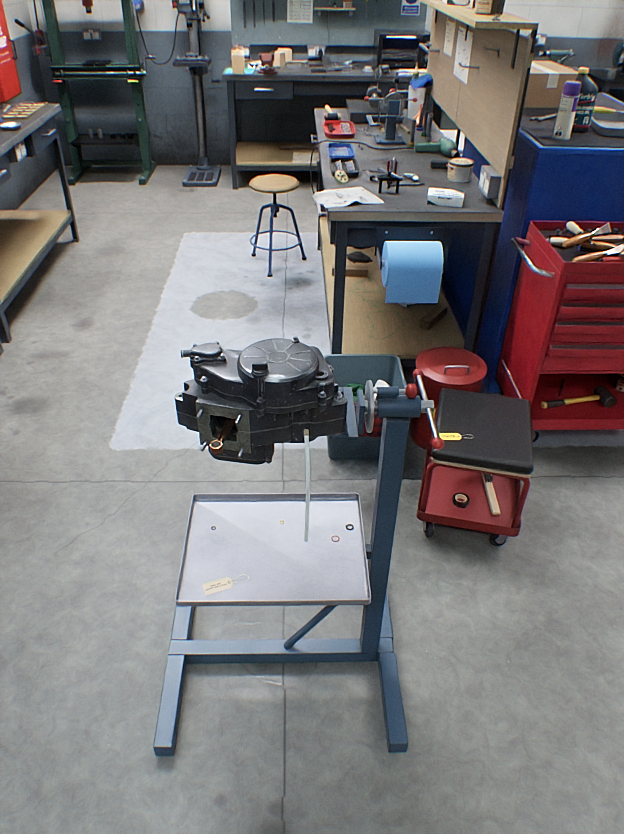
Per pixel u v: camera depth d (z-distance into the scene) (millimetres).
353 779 1668
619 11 5315
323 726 1782
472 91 2851
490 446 2118
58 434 2799
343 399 1333
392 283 2441
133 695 1847
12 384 3101
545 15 5330
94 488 2532
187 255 4348
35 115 3770
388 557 1643
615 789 1647
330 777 1671
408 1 5223
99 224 4796
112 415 2913
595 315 2321
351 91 5040
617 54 5206
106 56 5451
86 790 1634
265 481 2577
